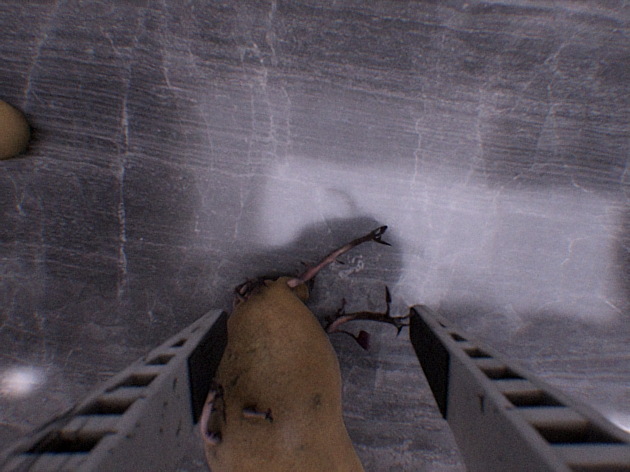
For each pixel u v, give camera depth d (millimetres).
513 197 160
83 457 55
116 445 58
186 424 87
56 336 170
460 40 156
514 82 157
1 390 172
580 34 155
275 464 117
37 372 171
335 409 130
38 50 162
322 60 159
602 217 159
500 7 155
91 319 169
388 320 125
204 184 163
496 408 65
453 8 156
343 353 166
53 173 165
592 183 158
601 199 159
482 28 156
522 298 162
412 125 159
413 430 168
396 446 168
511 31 155
